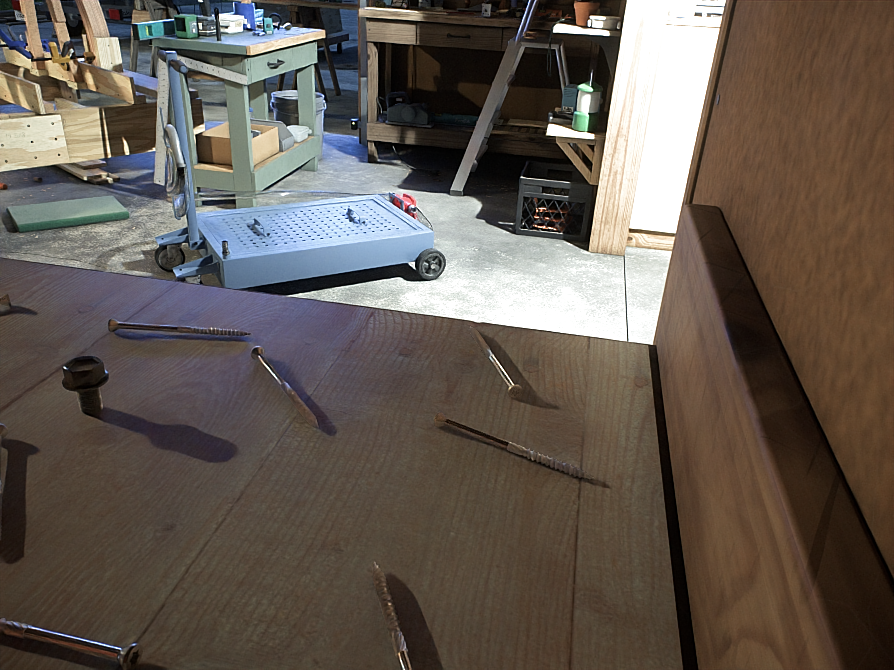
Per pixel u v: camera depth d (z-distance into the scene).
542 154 4.165
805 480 0.186
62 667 0.226
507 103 4.574
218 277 2.550
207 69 3.172
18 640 0.234
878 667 0.137
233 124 3.271
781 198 0.283
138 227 3.201
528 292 2.787
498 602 0.256
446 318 0.456
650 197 3.179
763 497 0.192
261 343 0.415
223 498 0.297
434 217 3.542
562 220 3.372
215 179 3.409
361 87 4.562
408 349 0.417
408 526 0.288
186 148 2.469
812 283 0.234
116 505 0.291
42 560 0.264
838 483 0.186
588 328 2.534
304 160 3.929
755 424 0.210
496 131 4.223
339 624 0.244
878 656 0.140
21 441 0.325
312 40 3.724
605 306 2.707
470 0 4.339
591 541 0.286
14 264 0.496
